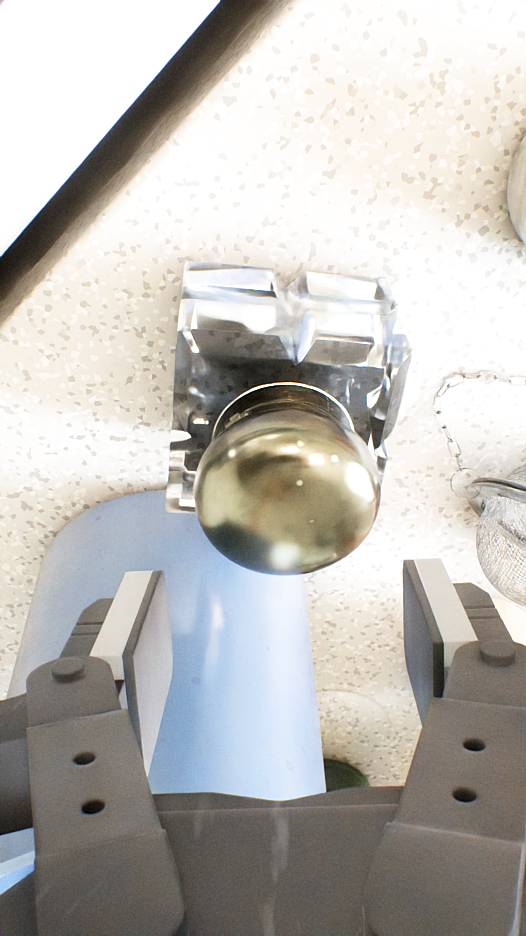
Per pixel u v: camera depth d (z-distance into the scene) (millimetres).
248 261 309
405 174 293
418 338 328
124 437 350
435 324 324
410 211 300
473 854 79
